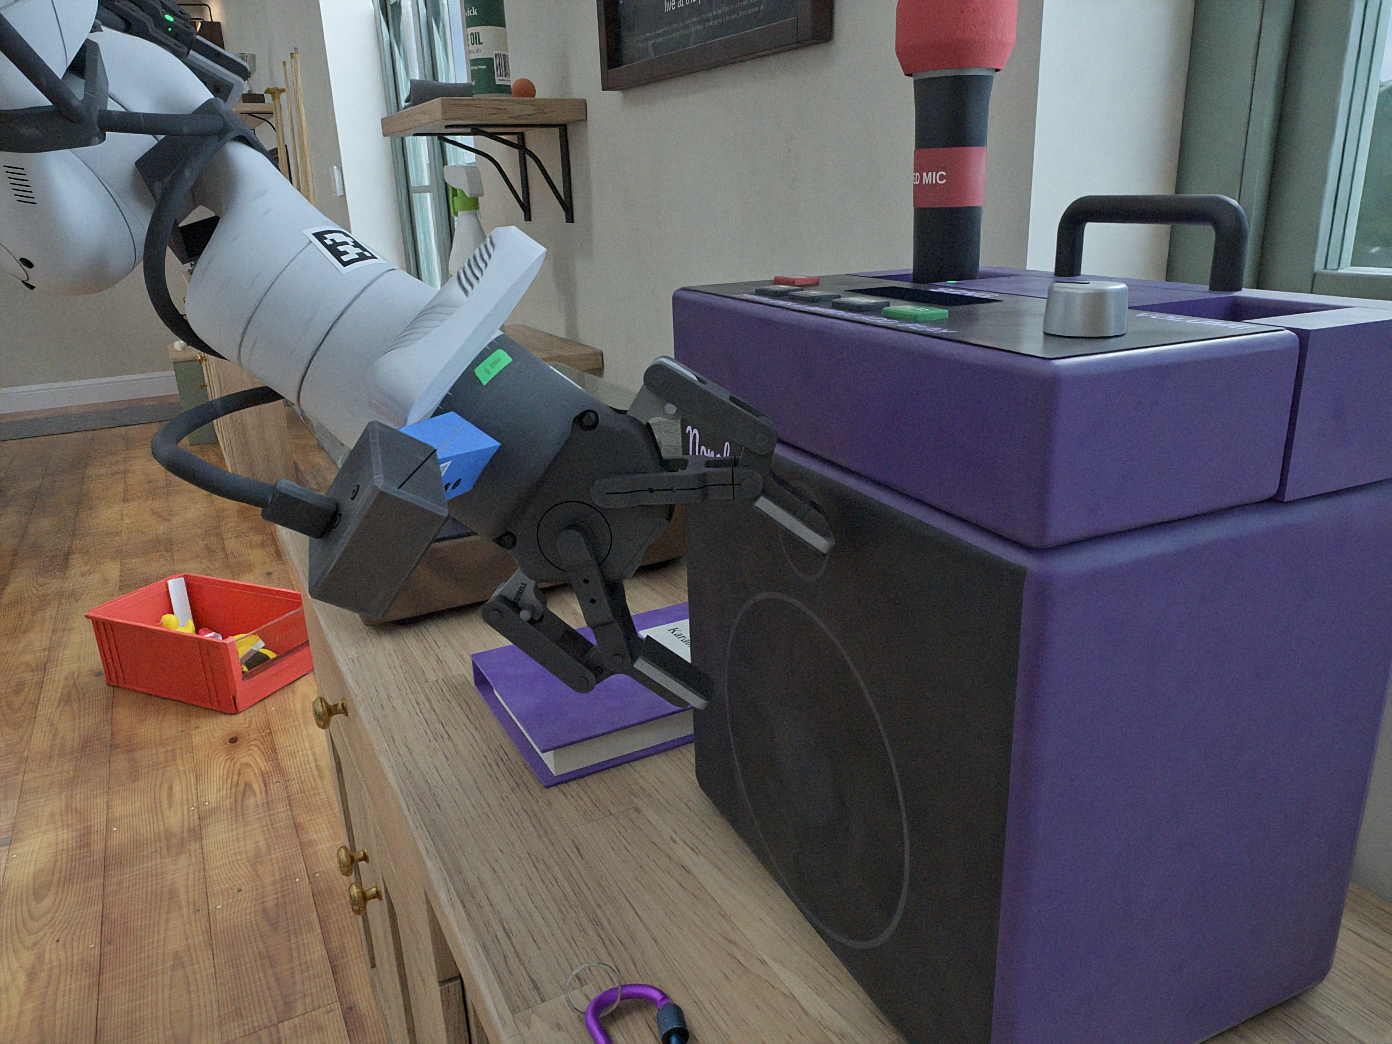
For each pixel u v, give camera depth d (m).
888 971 0.452
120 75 0.373
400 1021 1.147
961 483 0.347
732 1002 0.495
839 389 0.410
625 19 1.181
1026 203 0.715
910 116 0.804
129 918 1.780
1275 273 0.740
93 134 0.340
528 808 0.657
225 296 0.374
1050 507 0.316
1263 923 0.436
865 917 0.464
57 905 1.820
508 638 0.433
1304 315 0.375
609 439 0.405
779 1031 0.477
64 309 6.254
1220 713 0.382
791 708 0.501
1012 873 0.363
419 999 0.996
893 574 0.396
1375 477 0.381
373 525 0.278
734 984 0.506
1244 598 0.368
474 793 0.675
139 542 3.760
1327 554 0.382
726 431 0.400
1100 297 0.334
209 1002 1.587
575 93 1.383
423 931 0.799
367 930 1.419
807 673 0.478
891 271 0.607
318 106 3.184
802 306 0.451
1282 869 0.431
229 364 4.022
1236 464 0.346
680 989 0.504
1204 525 0.353
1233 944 0.431
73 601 3.220
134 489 4.461
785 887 0.544
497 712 0.773
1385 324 0.359
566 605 0.974
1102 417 0.314
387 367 0.334
